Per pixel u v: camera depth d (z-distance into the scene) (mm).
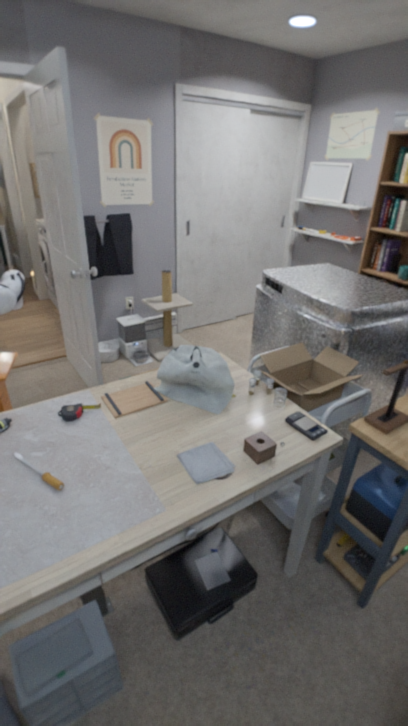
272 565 1565
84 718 1090
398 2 1996
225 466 1037
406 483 1332
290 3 2106
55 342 3419
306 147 3559
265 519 1774
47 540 821
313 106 3374
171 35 2526
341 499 1378
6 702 1072
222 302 3846
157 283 3320
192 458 1064
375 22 2310
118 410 1236
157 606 1403
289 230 3929
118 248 2866
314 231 3639
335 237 3364
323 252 3706
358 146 3106
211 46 2702
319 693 1164
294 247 4019
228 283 3783
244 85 2972
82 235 2013
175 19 2419
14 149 3649
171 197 3049
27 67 2167
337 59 3054
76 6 2172
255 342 2288
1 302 1335
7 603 696
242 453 1095
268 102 3135
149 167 2845
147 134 2732
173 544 958
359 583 1411
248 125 3160
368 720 1100
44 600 782
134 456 1071
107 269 2961
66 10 2155
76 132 2476
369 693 1163
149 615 1373
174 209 3108
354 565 1451
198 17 2375
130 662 1233
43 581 739
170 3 2165
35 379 2838
